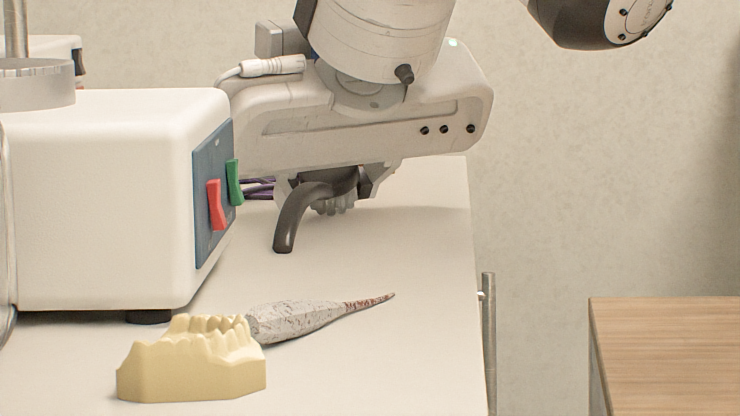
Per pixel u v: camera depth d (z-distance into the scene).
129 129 0.969
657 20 1.200
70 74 1.064
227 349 0.832
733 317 1.397
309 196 1.241
